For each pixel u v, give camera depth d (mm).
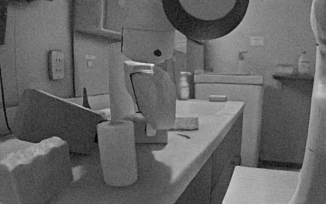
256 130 1503
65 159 225
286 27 1770
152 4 267
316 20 190
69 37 617
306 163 294
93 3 566
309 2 1632
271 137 2043
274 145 2047
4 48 416
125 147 226
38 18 494
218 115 723
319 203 258
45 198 185
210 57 2107
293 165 2002
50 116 265
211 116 702
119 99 520
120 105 522
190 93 1819
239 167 557
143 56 303
